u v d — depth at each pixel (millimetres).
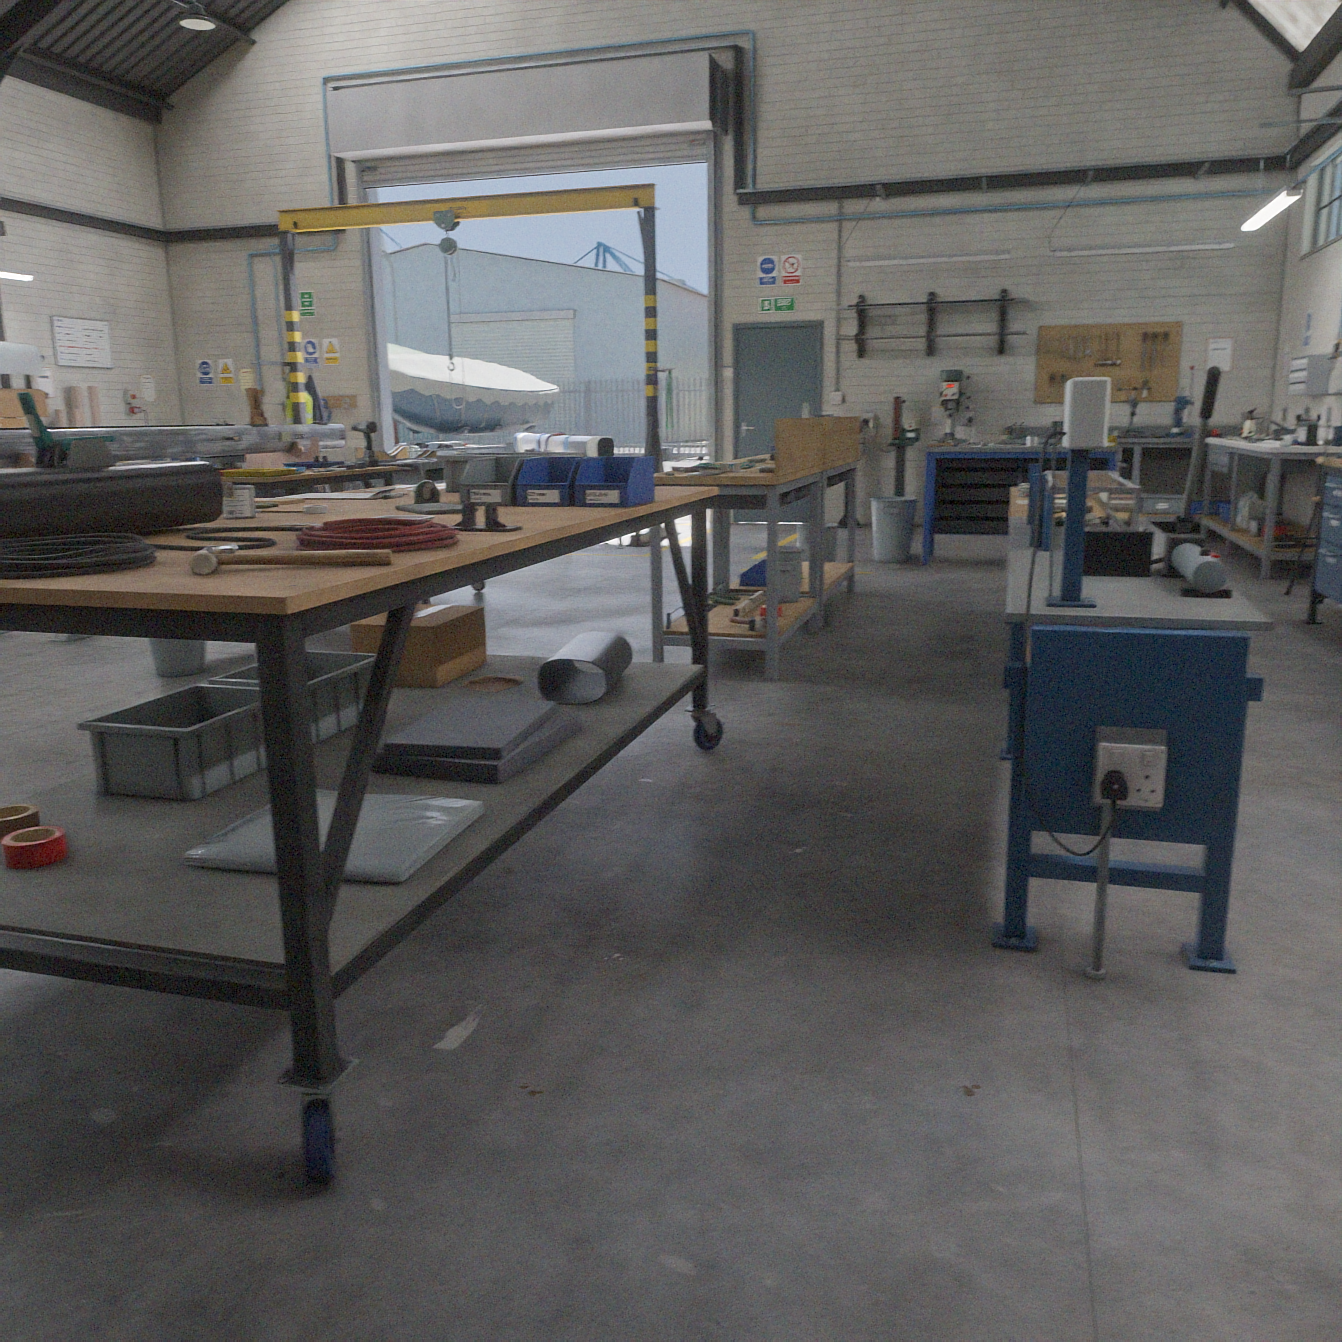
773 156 11611
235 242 13508
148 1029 2217
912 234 11391
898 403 11456
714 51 11565
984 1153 1814
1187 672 2223
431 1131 1888
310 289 13359
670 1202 1710
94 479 2225
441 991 2349
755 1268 1576
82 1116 1941
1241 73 10334
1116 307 11009
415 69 12471
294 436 8407
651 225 10266
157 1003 2315
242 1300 1530
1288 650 5551
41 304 12072
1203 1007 2248
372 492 3778
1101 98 10686
